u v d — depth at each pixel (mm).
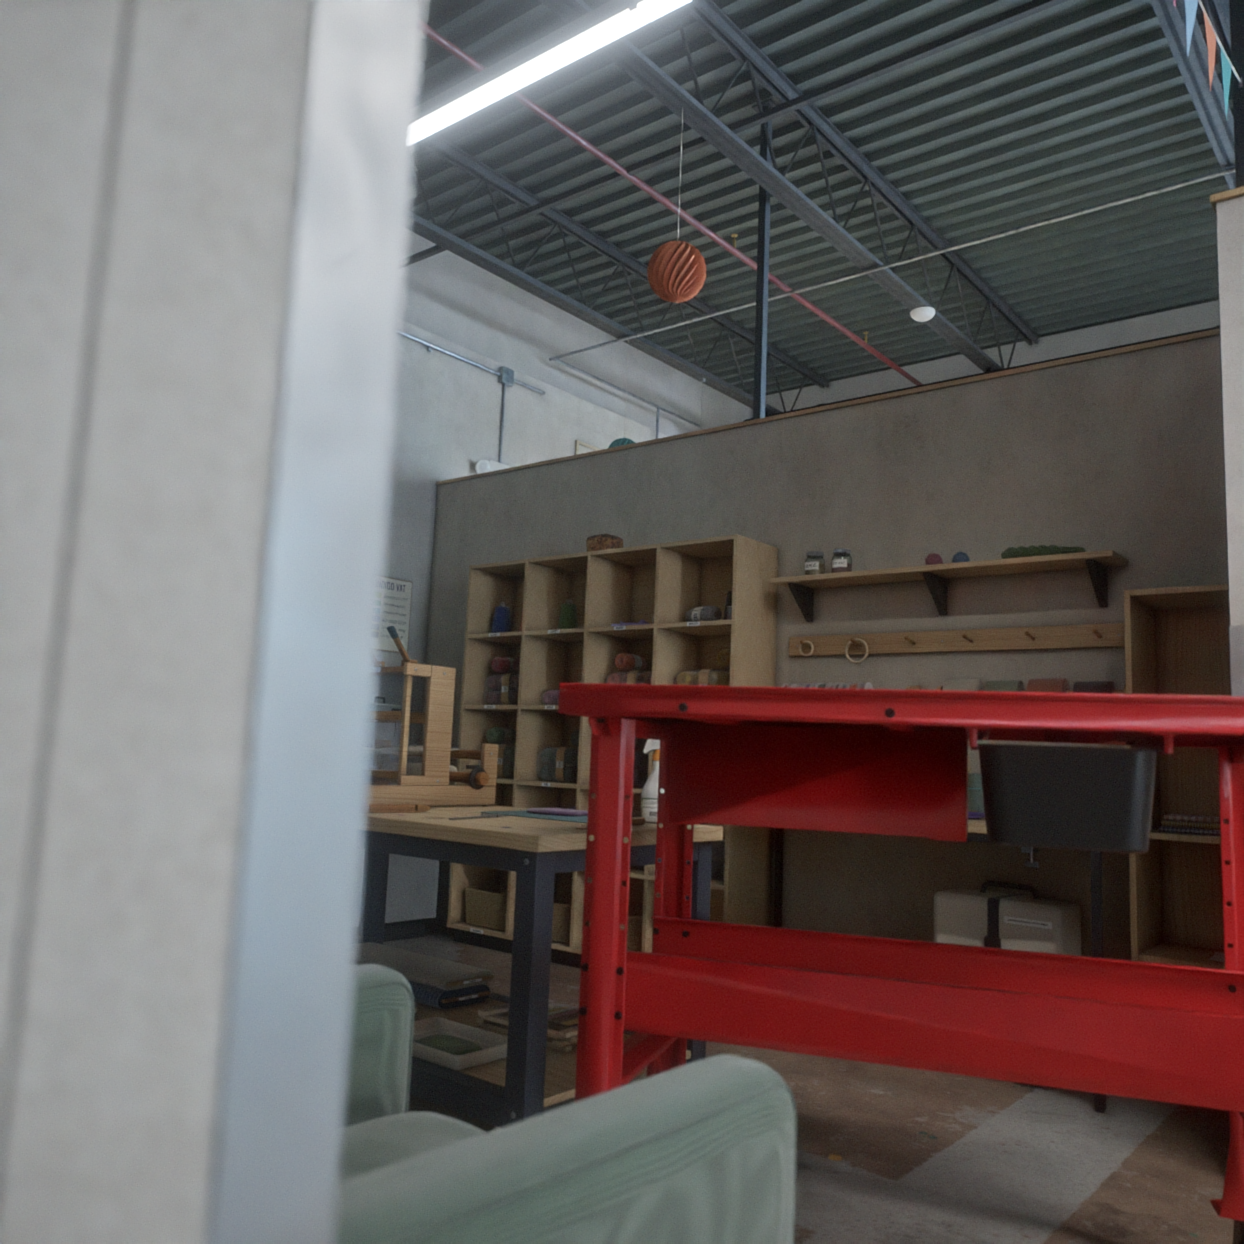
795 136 5127
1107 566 3630
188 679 359
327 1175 390
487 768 3219
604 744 1923
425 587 5892
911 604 4082
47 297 330
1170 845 3403
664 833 2338
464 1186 800
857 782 1921
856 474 4305
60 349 332
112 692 339
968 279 6493
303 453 398
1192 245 6014
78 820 329
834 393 8378
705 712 1703
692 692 1725
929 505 4087
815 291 6860
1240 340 2629
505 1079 2203
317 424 403
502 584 5401
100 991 332
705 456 4808
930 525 4074
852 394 8274
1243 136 2721
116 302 347
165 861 350
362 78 428
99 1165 329
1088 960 2032
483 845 2333
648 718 2273
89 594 335
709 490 4769
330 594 404
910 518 4130
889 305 7017
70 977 325
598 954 1873
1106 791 1608
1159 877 3378
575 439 6951
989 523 3926
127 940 339
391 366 433
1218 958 3093
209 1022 359
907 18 4285
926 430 4135
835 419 4401
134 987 340
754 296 6978
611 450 5164
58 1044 321
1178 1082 1576
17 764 316
